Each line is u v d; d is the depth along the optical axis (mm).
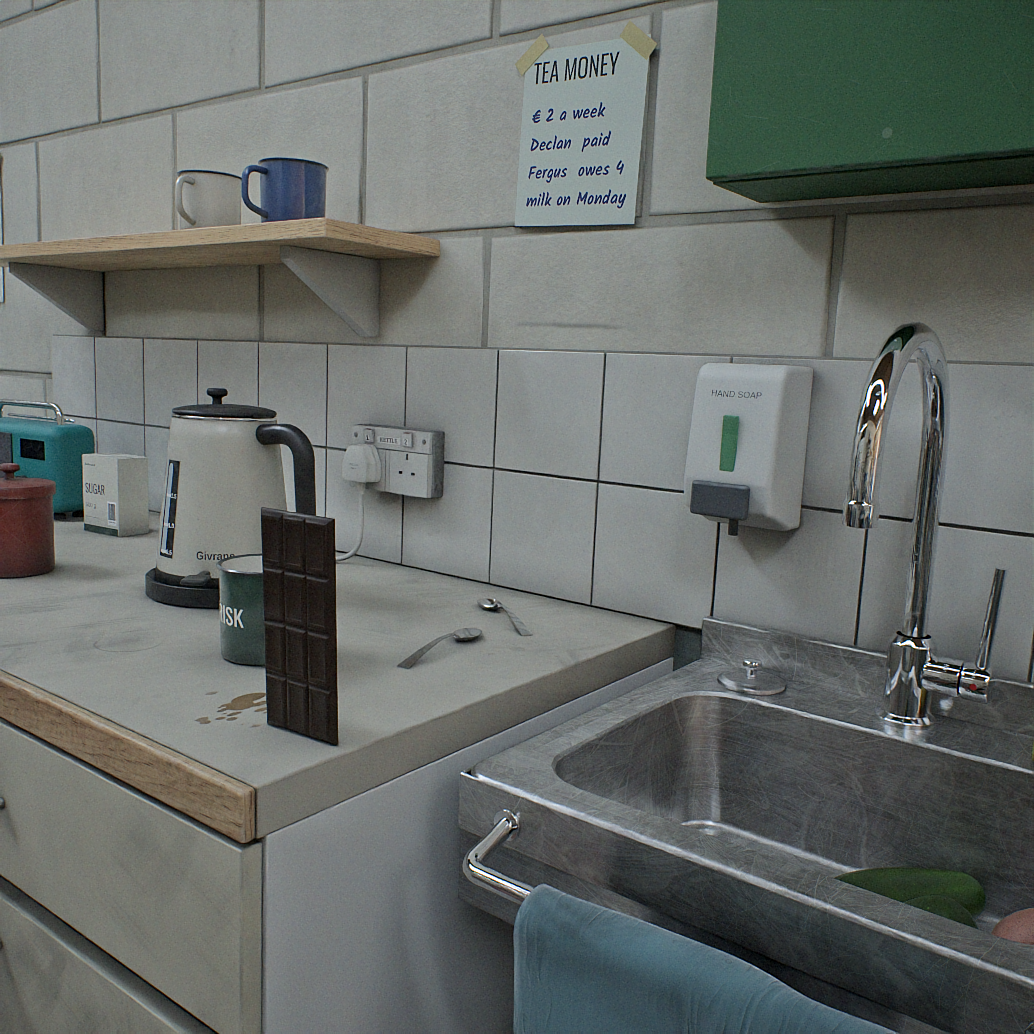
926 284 909
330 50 1352
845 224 951
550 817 694
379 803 736
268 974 668
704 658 1061
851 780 881
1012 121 736
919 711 878
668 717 931
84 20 1713
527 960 626
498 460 1228
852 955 567
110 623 1004
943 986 536
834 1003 579
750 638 1026
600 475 1137
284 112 1421
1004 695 880
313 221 1115
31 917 840
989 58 741
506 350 1203
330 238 1118
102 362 1765
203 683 834
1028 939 691
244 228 1191
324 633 698
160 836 695
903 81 780
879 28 787
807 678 992
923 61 769
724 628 1043
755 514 933
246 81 1466
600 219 1110
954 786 829
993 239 871
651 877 647
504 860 728
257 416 1089
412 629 1032
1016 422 865
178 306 1624
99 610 1052
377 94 1305
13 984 869
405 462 1284
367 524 1385
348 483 1400
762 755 932
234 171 1503
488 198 1209
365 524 1387
